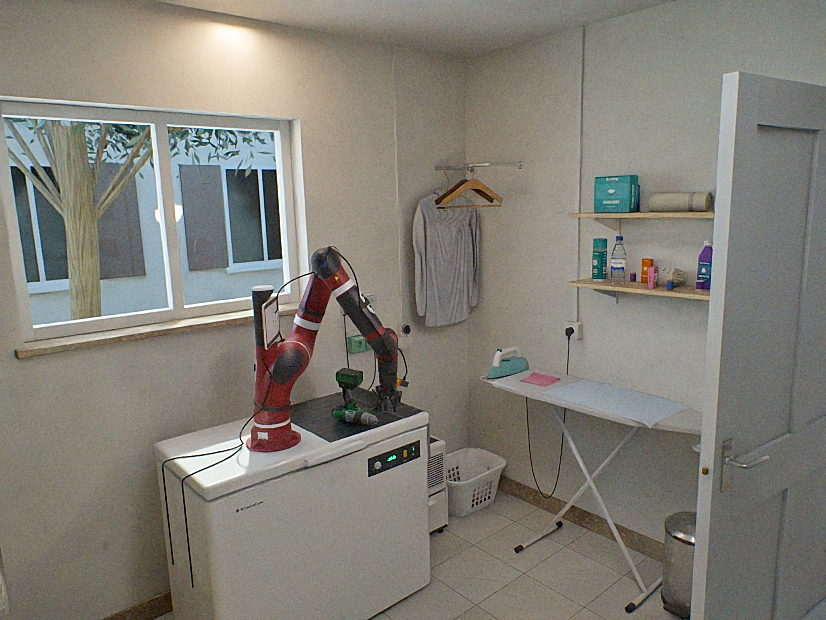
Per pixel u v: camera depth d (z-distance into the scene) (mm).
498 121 3310
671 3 2527
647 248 2757
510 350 3161
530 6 2535
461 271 3442
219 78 2534
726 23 2378
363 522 2448
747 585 1891
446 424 3691
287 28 2708
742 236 1573
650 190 2708
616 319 2928
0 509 2196
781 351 1810
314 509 2280
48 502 2297
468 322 3703
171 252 2586
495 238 3443
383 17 2630
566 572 2857
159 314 2584
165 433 2560
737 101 1477
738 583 1855
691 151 2548
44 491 2284
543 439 3380
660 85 2609
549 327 3240
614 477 3061
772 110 1574
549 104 3047
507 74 3219
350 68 2947
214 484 2002
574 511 3269
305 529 2264
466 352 3733
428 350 3517
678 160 2595
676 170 2607
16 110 2169
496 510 3442
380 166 3135
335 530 2358
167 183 2542
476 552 3039
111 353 2382
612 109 2793
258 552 2142
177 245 2599
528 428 3333
